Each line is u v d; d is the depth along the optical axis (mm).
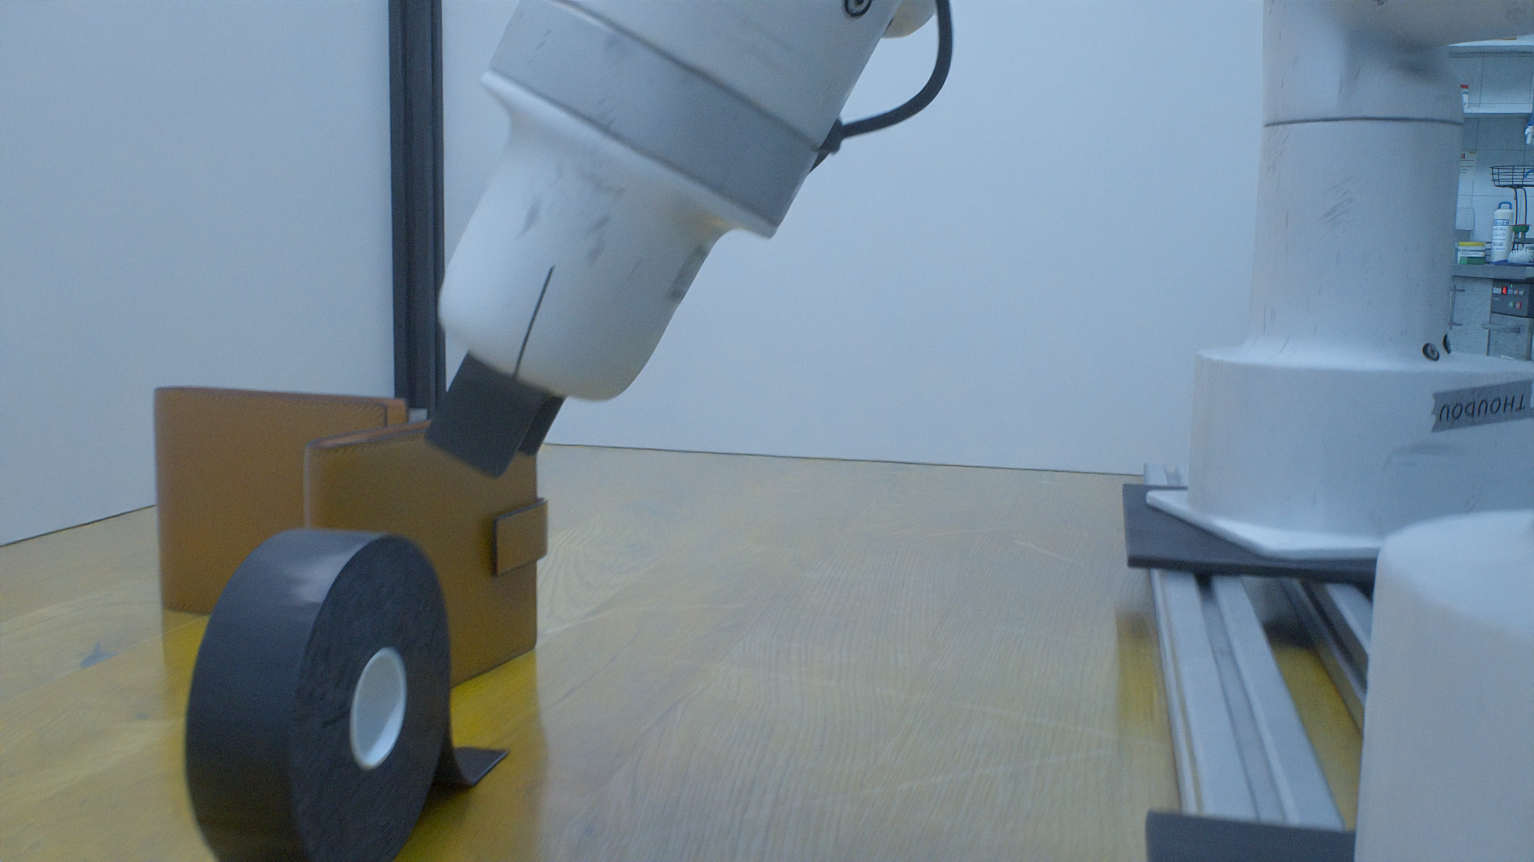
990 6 977
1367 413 561
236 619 315
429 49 1050
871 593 640
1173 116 958
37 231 715
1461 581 193
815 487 918
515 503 523
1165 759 437
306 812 312
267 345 917
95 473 765
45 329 723
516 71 307
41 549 697
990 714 477
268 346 918
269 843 313
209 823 313
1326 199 579
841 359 1031
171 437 578
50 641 541
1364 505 566
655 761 428
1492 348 4906
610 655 536
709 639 560
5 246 694
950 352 1012
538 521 531
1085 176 976
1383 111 567
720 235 340
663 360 1062
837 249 1021
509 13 1056
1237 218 957
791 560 704
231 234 873
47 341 725
